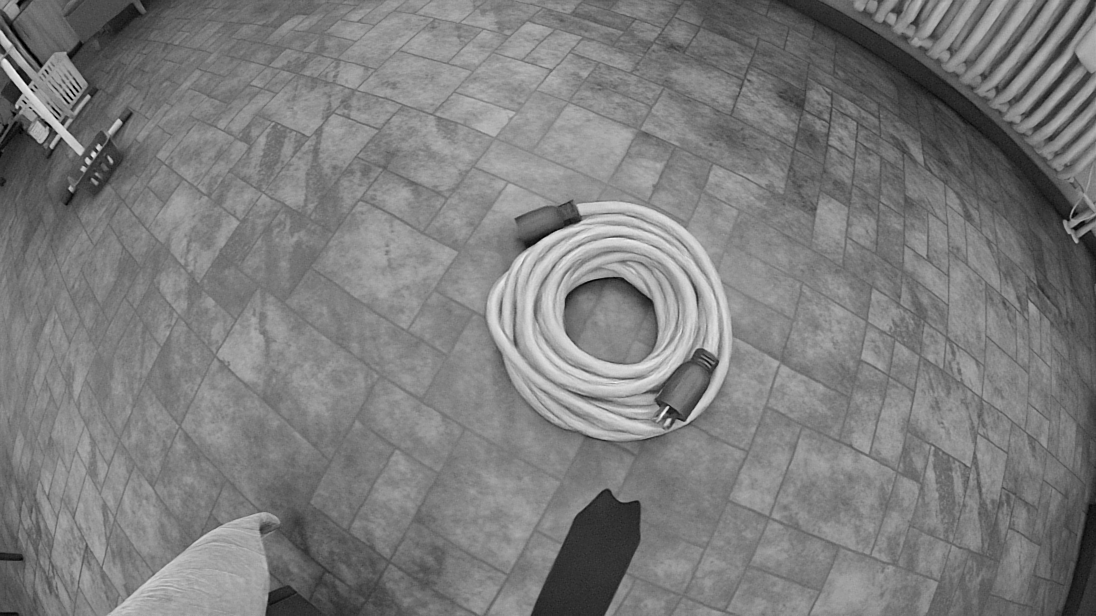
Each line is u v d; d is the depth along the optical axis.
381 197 0.645
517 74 0.749
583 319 0.570
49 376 0.509
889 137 0.725
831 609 0.409
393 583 0.440
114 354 0.538
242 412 0.515
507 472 0.498
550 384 0.485
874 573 0.421
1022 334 0.549
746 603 0.426
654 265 0.547
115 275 0.600
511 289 0.552
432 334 0.562
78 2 0.770
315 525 0.463
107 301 0.578
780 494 0.479
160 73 0.867
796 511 0.469
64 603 0.316
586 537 0.464
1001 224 0.655
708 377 0.465
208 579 0.239
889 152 0.707
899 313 0.571
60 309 0.570
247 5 0.962
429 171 0.662
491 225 0.623
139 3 1.069
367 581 0.439
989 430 0.484
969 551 0.406
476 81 0.742
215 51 0.867
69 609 0.314
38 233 0.662
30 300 0.578
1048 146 0.552
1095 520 0.314
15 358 0.515
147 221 0.647
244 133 0.719
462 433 0.515
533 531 0.471
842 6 0.814
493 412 0.525
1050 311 0.568
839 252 0.612
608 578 0.444
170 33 0.976
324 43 0.821
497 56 0.771
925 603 0.386
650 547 0.461
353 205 0.640
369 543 0.459
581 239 0.543
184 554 0.248
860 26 0.819
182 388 0.523
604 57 0.770
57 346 0.536
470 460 0.503
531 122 0.700
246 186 0.664
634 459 0.503
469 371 0.544
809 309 0.575
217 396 0.522
